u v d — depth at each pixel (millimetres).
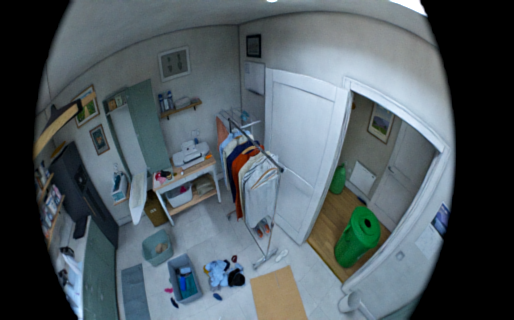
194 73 2119
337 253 1733
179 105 2003
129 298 1225
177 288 1501
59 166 757
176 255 1976
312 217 1678
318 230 2213
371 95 793
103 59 1161
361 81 854
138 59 1525
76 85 953
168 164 2208
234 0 912
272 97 1648
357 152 2447
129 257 1756
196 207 2726
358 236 1311
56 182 727
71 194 982
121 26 633
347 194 2683
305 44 1236
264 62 1894
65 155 875
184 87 2121
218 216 2582
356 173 2485
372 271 932
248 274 1811
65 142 1017
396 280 593
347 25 778
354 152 2517
